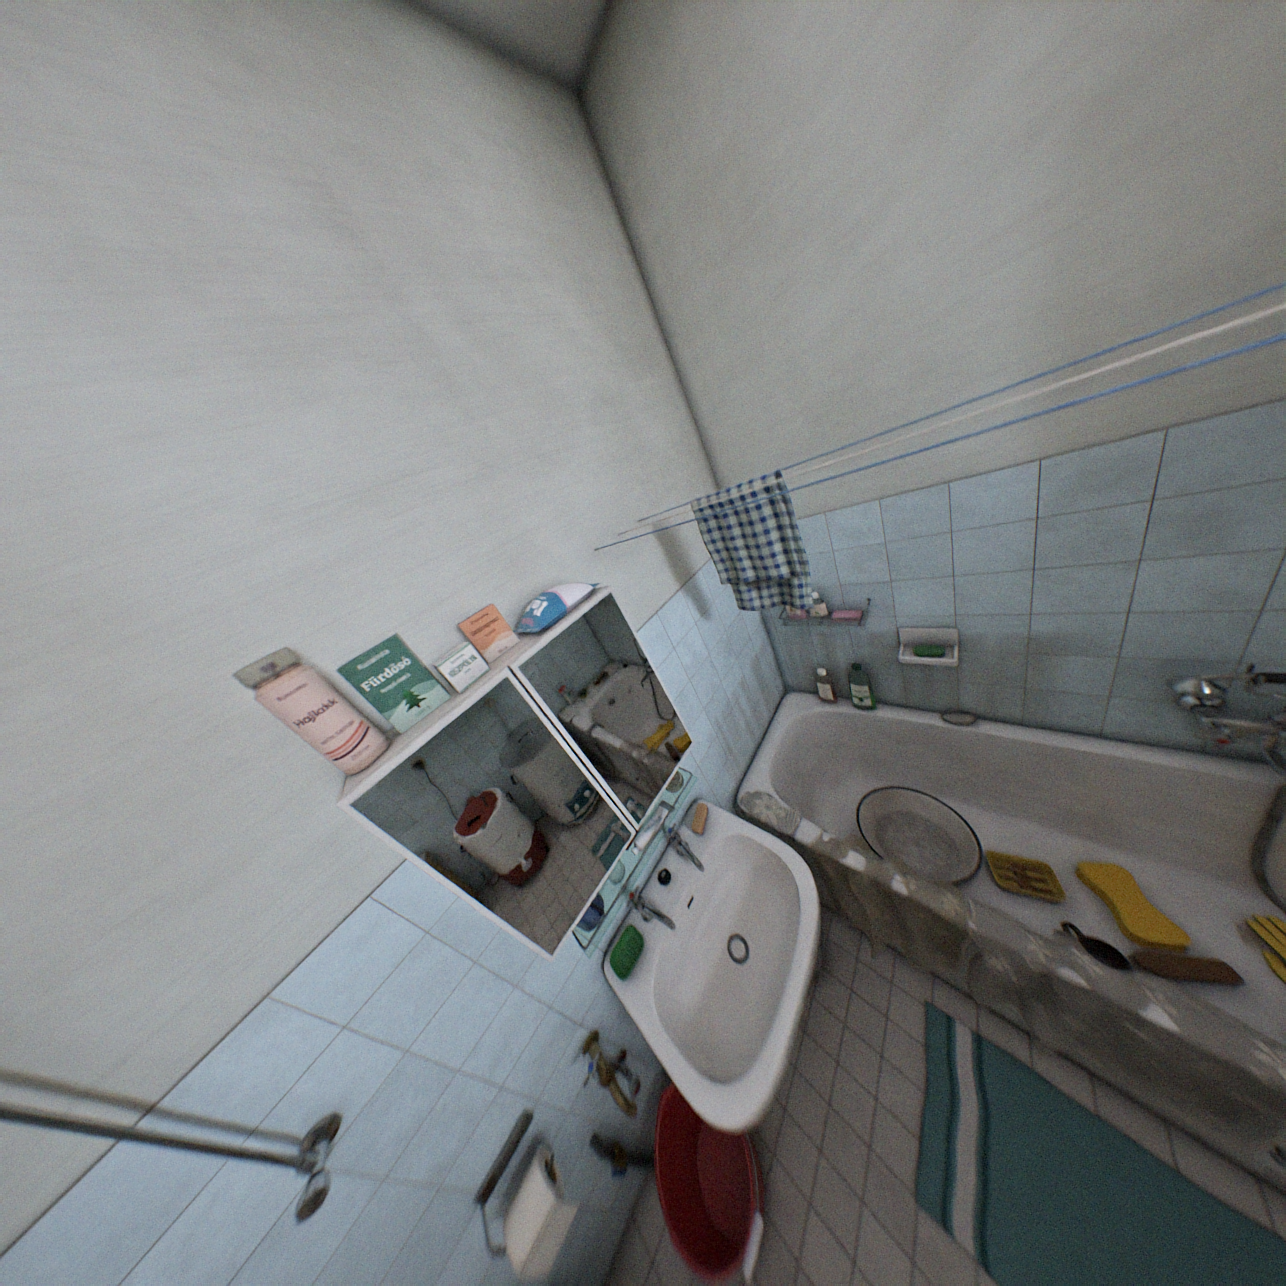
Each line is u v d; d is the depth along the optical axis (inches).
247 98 16.85
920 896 31.16
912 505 34.05
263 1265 16.46
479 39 25.19
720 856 37.19
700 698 44.02
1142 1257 23.16
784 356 33.84
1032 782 39.73
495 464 25.95
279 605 17.68
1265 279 17.42
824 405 34.12
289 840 17.75
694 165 29.56
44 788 12.91
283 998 17.28
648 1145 36.47
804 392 34.58
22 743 12.61
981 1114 30.40
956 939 30.80
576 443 31.23
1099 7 16.26
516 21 25.26
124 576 14.30
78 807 13.42
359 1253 19.10
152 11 14.78
